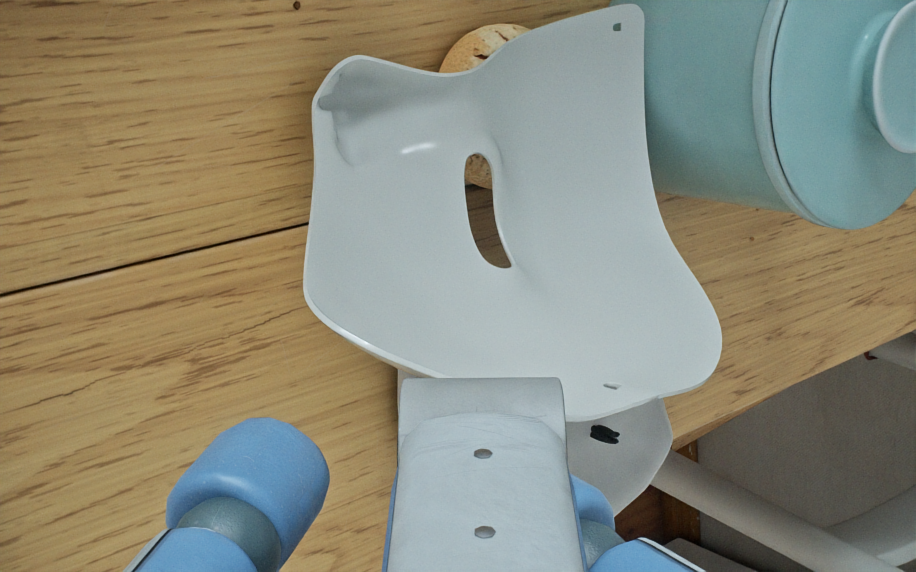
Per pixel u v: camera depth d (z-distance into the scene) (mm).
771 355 546
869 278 586
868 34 391
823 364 574
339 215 348
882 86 381
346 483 406
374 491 414
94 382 343
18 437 332
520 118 403
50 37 320
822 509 1472
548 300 375
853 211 411
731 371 530
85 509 348
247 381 375
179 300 355
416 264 360
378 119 374
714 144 408
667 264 401
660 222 415
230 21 351
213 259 360
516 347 353
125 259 343
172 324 355
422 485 128
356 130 371
